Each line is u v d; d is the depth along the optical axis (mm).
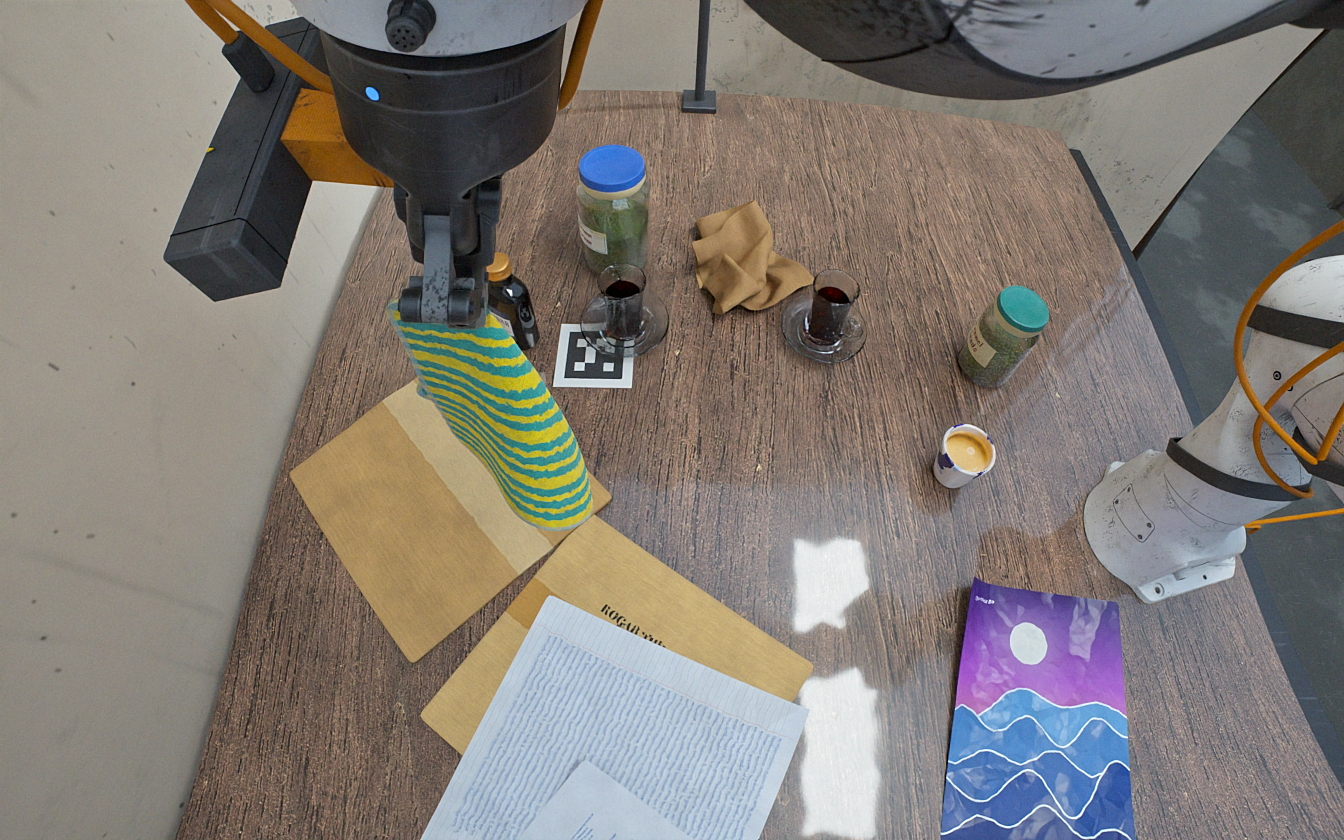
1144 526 641
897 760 599
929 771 594
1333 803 580
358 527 691
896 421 792
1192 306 6182
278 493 710
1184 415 818
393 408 764
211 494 649
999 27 66
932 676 642
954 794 581
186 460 606
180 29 550
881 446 774
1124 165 1449
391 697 608
